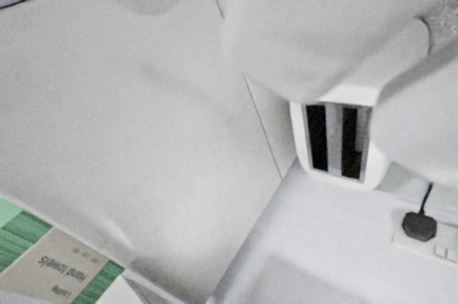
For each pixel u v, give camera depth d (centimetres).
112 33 25.5
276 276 51.7
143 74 29.0
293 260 52.7
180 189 36.8
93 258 40.9
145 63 28.9
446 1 34.1
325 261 50.0
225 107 41.1
